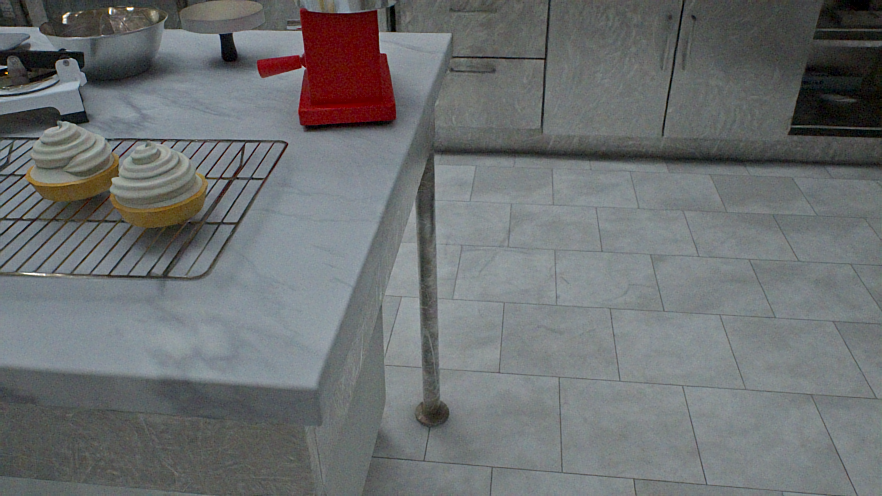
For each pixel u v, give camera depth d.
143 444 0.602
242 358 0.513
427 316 1.483
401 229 0.984
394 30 2.704
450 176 2.731
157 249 0.644
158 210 0.619
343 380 0.688
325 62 0.844
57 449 0.620
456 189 2.638
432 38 1.214
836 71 3.127
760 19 2.435
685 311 1.980
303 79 0.953
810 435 1.586
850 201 2.502
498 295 2.062
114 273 0.612
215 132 0.876
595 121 2.700
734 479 1.487
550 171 2.752
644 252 2.244
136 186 0.613
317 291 0.583
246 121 0.905
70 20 1.096
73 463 0.627
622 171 2.740
